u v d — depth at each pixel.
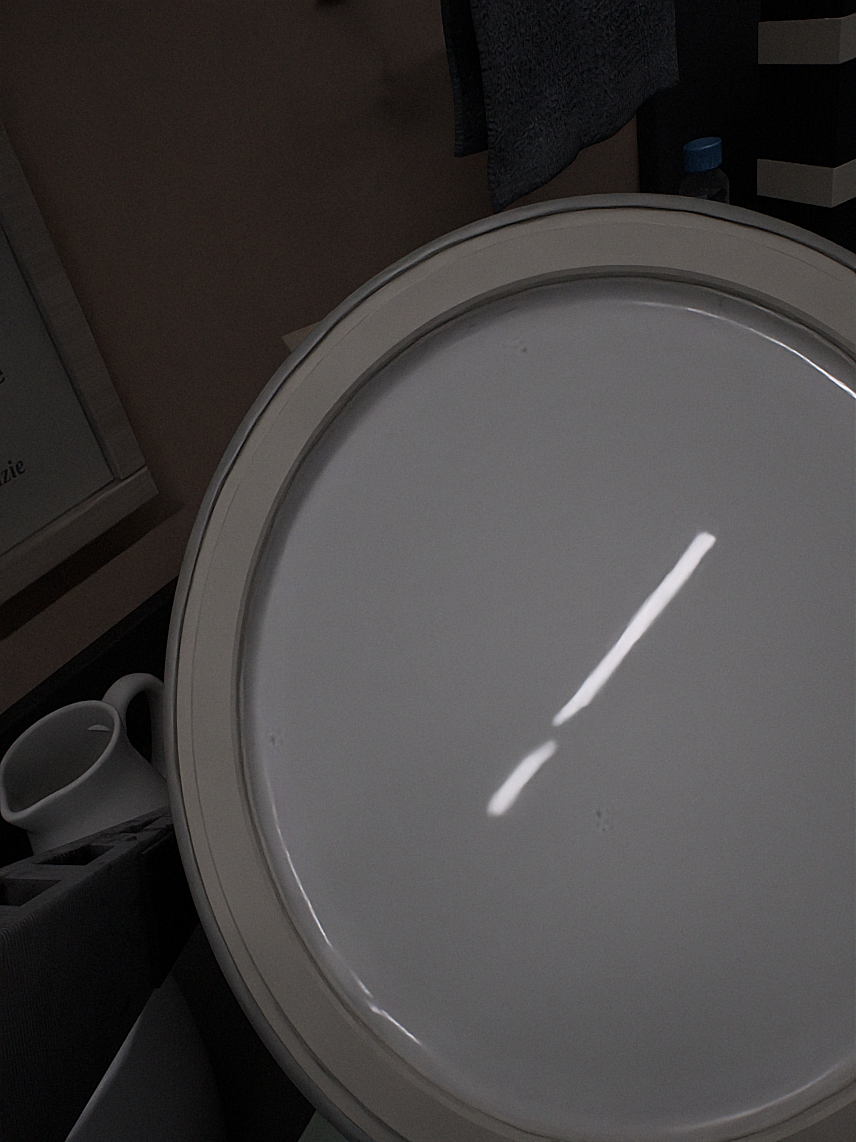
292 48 0.453
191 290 0.438
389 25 0.500
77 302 0.375
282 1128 0.288
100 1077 0.085
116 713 0.344
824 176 0.687
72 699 0.417
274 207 0.466
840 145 0.671
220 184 0.438
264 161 0.455
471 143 0.487
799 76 0.676
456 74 0.464
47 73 0.363
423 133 0.540
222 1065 0.310
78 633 0.430
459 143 0.478
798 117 0.692
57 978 0.078
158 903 0.095
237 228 0.451
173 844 0.099
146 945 0.094
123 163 0.397
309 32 0.459
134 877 0.092
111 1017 0.087
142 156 0.403
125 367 0.419
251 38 0.433
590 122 0.526
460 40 0.465
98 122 0.384
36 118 0.364
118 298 0.409
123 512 0.413
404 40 0.512
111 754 0.329
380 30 0.496
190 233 0.430
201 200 0.431
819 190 0.697
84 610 0.430
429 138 0.545
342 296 0.517
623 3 0.523
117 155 0.394
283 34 0.447
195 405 0.454
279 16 0.443
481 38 0.437
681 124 0.751
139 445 0.434
